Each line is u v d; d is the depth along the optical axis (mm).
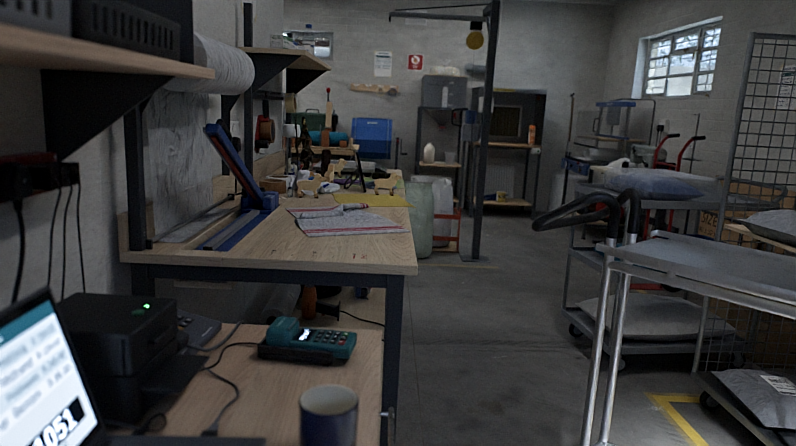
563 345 3000
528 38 6675
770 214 2019
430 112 6373
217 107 2000
